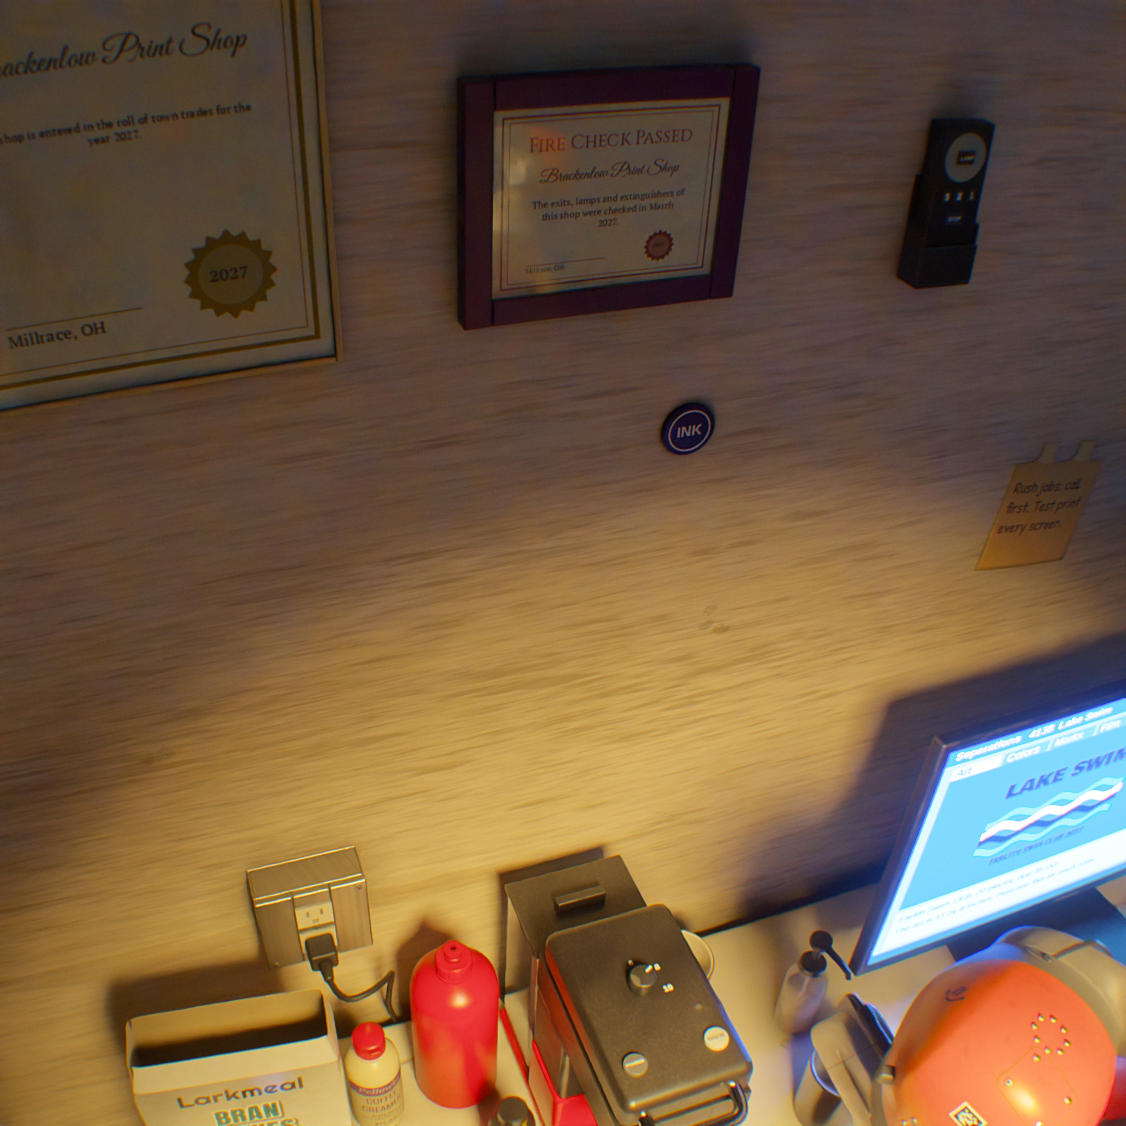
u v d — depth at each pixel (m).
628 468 0.899
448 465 0.846
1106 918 1.299
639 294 0.789
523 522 0.899
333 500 0.833
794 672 1.115
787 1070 1.179
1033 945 0.653
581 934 0.984
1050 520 1.101
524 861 1.163
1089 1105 0.565
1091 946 0.641
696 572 0.991
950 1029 0.594
